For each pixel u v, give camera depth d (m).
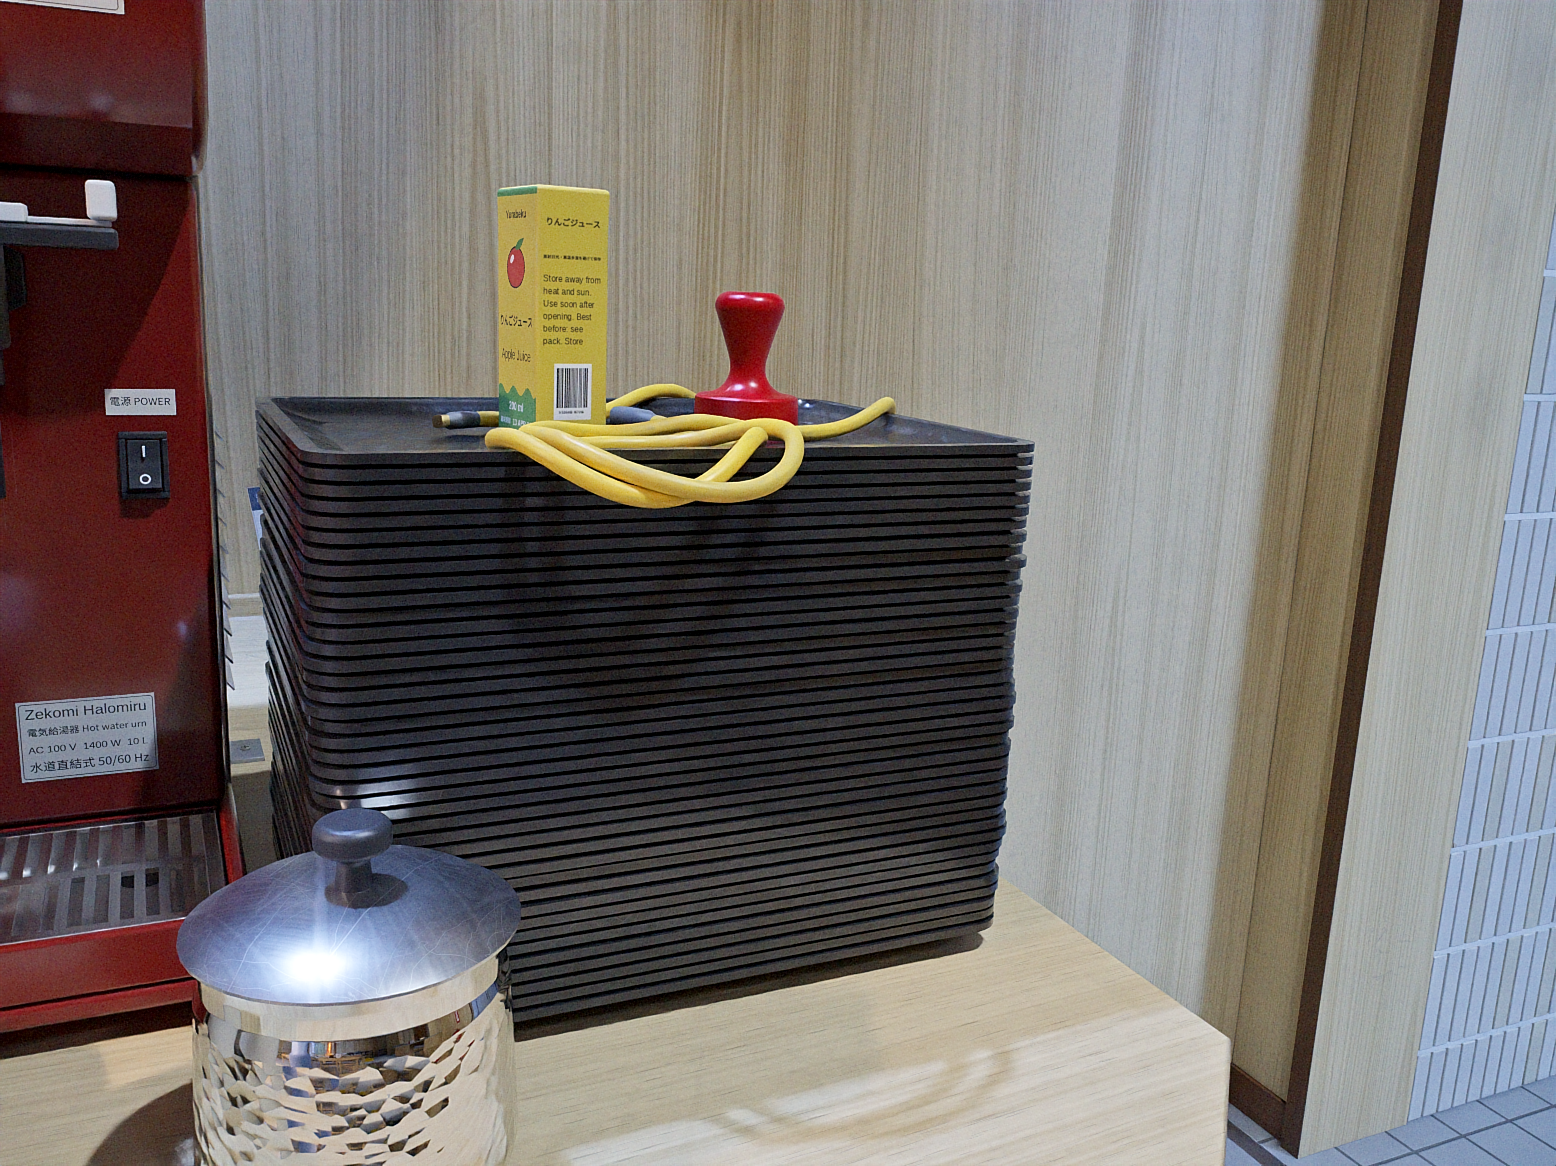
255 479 1.238
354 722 0.511
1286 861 1.870
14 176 0.588
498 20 1.242
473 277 1.282
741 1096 0.542
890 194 1.449
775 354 1.432
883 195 1.446
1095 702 1.727
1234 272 1.672
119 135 0.554
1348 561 1.745
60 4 0.512
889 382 1.498
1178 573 1.739
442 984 0.419
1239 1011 1.969
